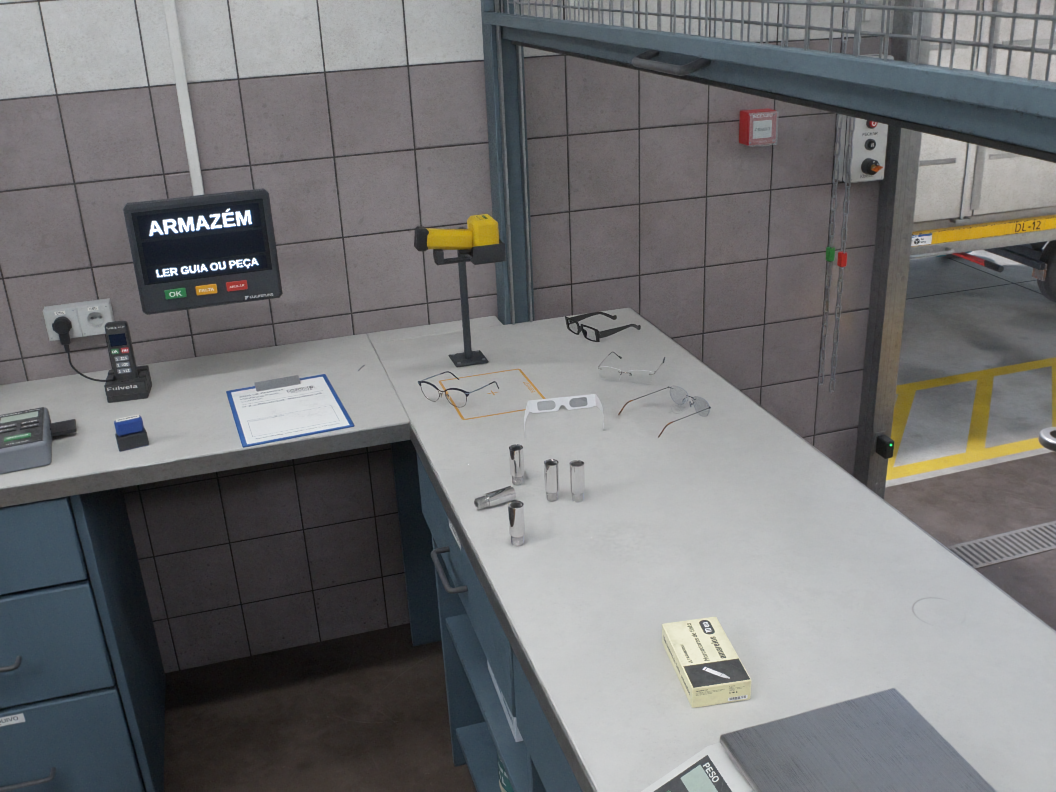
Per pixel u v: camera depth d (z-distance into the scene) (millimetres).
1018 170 4697
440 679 2792
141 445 2072
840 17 2737
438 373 2380
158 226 2126
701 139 2748
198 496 2693
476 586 1709
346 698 2732
